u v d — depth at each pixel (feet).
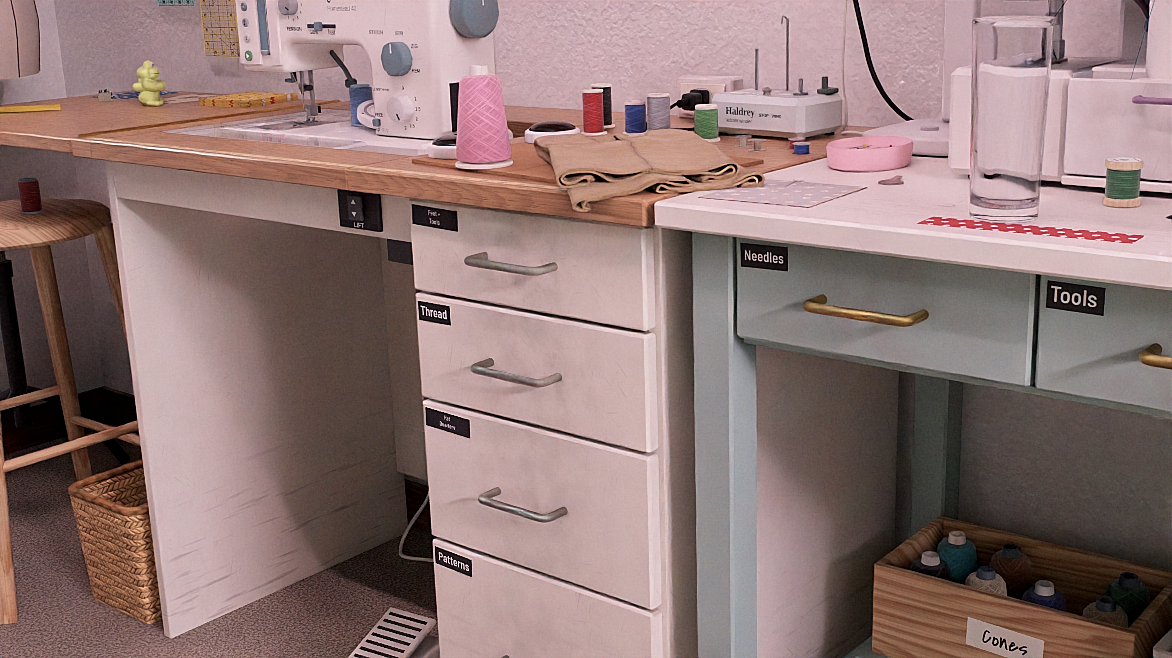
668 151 4.661
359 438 7.695
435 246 4.945
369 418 7.731
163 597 6.877
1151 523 5.308
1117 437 5.319
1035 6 5.151
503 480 4.990
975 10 5.003
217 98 7.447
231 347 6.947
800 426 5.196
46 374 9.816
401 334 7.653
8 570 7.113
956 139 4.312
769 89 5.398
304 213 5.478
